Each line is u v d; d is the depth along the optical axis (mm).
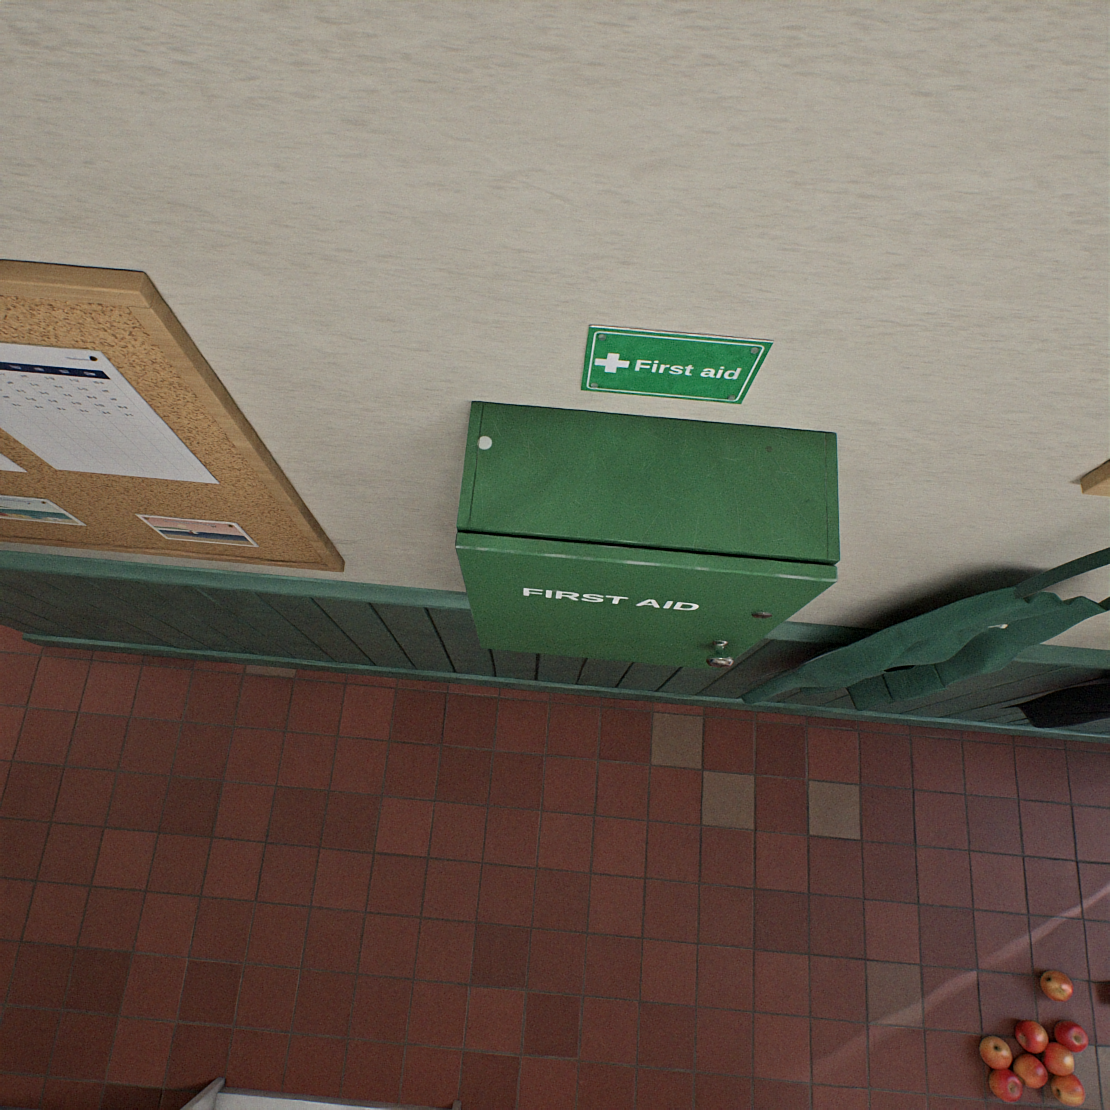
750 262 559
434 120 468
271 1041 2128
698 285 587
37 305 662
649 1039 2141
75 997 2153
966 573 1125
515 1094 2100
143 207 561
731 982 2184
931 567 1114
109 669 2411
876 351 645
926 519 957
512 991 2171
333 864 2259
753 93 432
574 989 2174
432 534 1171
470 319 653
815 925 2230
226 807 2300
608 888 2250
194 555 1314
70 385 789
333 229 565
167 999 2155
